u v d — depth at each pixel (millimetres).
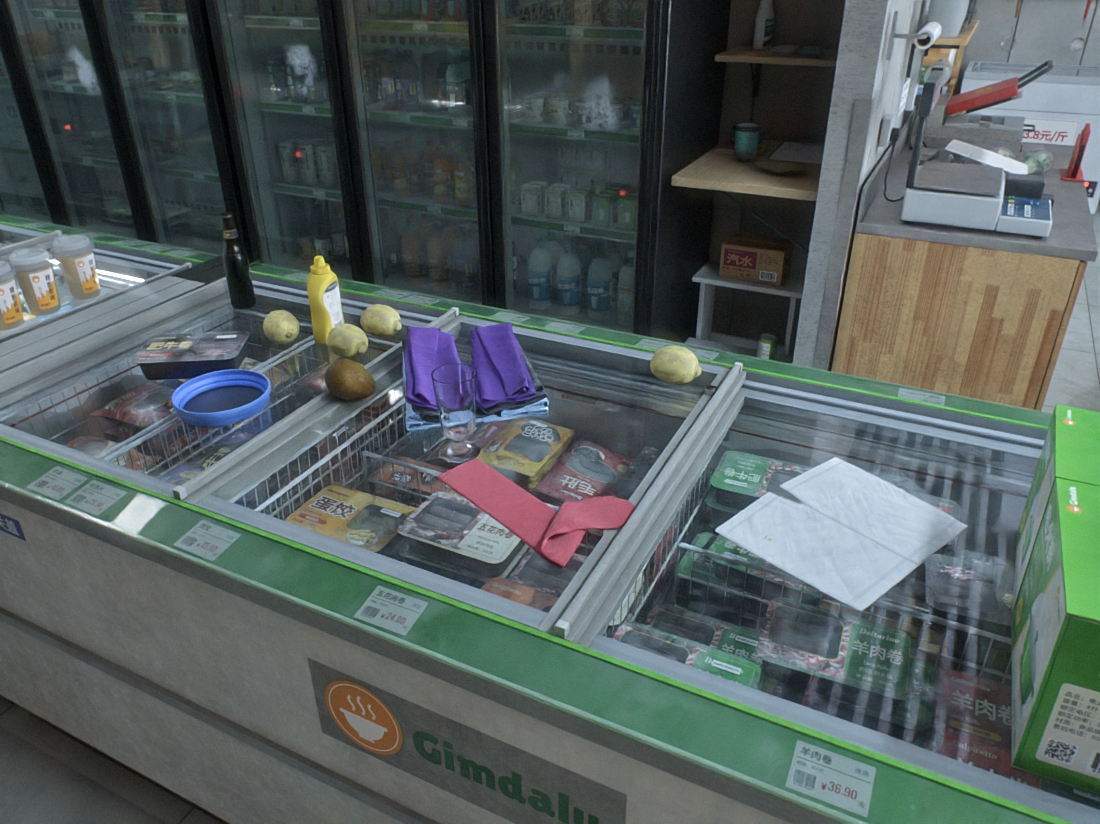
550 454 1770
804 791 857
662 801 994
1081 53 5315
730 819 952
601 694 967
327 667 1209
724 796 940
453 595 1110
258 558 1188
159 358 1708
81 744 1910
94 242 2445
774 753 893
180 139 3765
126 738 1679
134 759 1708
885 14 2162
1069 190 2729
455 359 1630
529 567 1443
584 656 1012
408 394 1470
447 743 1151
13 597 1629
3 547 1548
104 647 1536
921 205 2389
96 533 1291
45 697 1788
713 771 887
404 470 1739
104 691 1626
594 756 1016
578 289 3147
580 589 1117
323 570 1160
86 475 1373
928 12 3252
